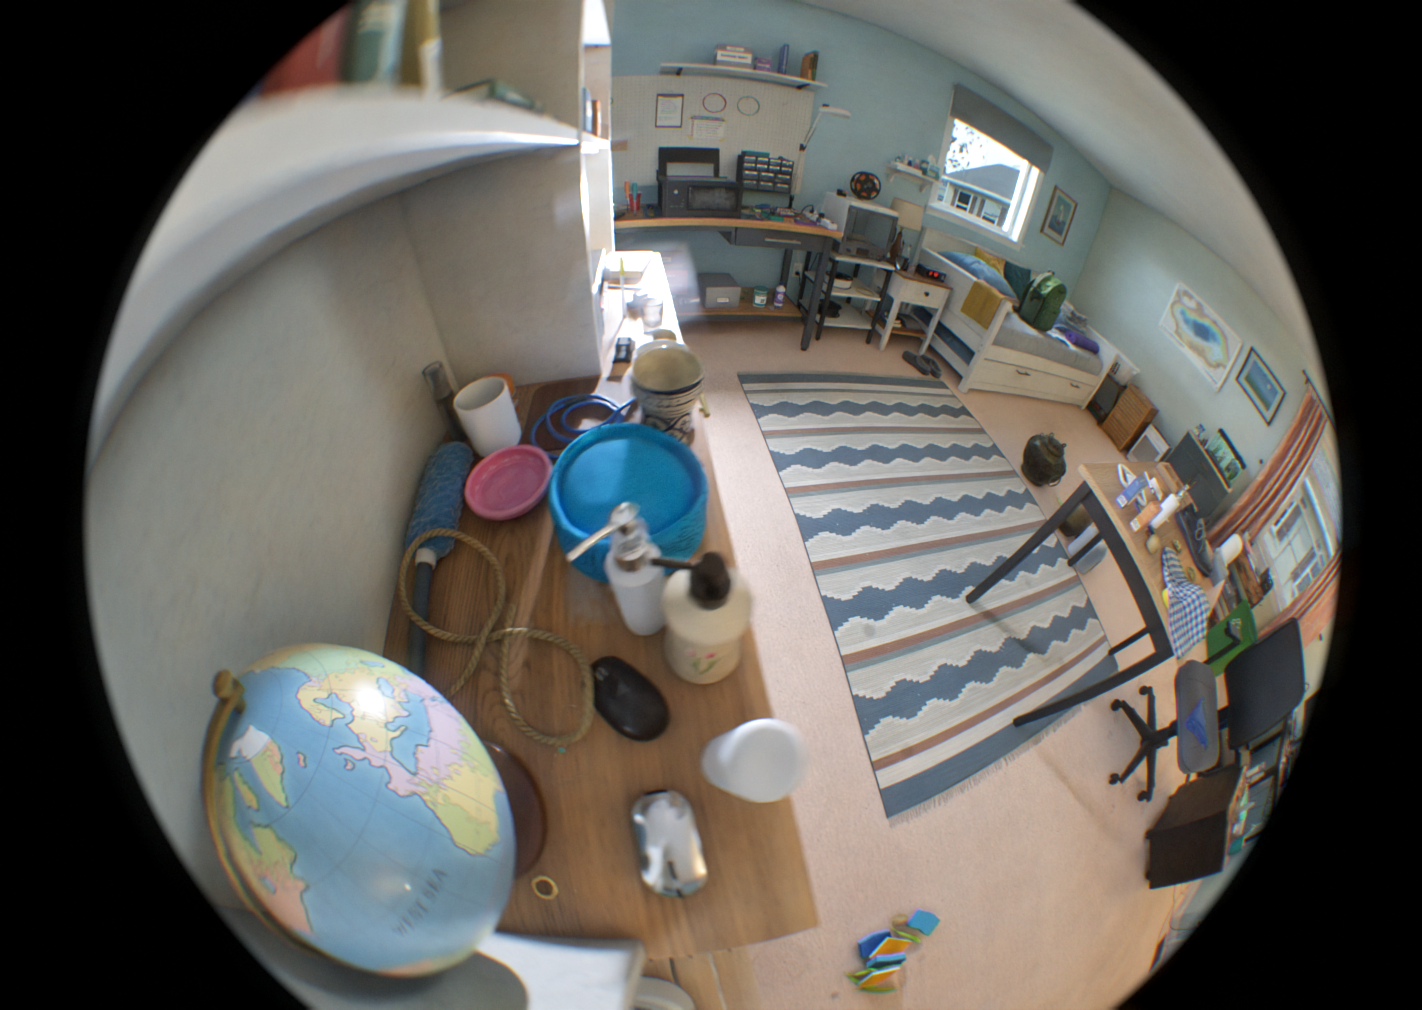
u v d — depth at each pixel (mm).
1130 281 1697
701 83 1253
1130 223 1336
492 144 132
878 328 2433
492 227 392
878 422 1916
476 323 506
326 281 213
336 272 224
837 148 1669
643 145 1557
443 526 395
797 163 1711
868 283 2563
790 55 1100
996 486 1712
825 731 1027
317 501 248
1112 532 663
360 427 320
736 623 262
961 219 2044
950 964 479
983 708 1046
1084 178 1373
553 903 210
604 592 404
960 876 698
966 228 2108
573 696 335
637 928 206
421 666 314
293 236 106
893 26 737
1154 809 577
